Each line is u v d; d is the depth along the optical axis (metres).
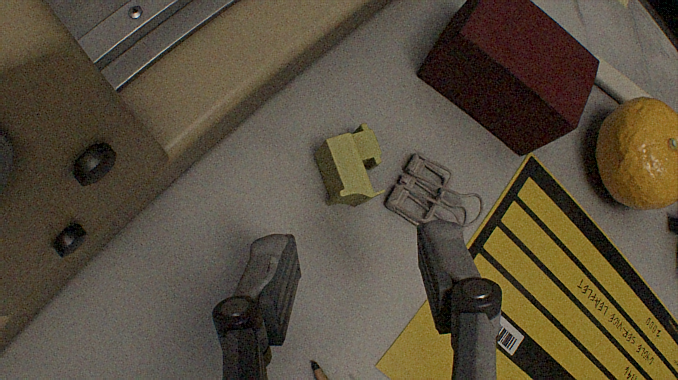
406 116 0.246
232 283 0.207
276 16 0.194
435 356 0.222
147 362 0.190
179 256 0.204
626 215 0.273
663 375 0.257
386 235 0.230
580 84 0.217
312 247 0.220
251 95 0.190
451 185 0.244
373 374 0.214
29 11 0.063
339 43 0.245
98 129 0.100
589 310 0.250
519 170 0.256
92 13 0.170
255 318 0.106
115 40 0.162
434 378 0.220
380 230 0.229
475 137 0.254
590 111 0.282
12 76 0.060
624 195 0.243
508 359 0.231
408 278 0.228
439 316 0.112
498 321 0.103
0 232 0.093
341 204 0.227
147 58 0.172
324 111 0.235
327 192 0.227
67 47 0.068
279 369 0.204
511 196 0.252
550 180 0.261
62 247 0.128
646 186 0.228
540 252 0.249
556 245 0.253
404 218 0.234
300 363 0.207
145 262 0.199
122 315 0.191
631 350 0.253
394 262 0.228
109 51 0.161
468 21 0.208
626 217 0.273
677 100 0.313
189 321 0.198
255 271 0.124
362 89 0.243
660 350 0.260
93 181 0.108
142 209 0.203
